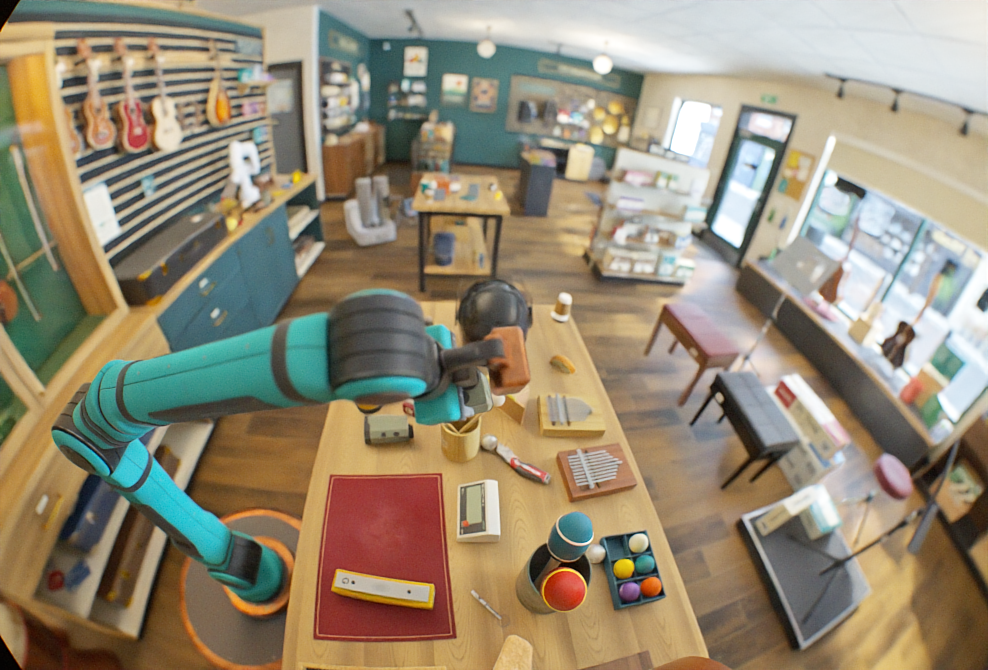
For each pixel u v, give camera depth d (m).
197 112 1.446
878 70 1.454
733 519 1.549
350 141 4.462
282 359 0.236
